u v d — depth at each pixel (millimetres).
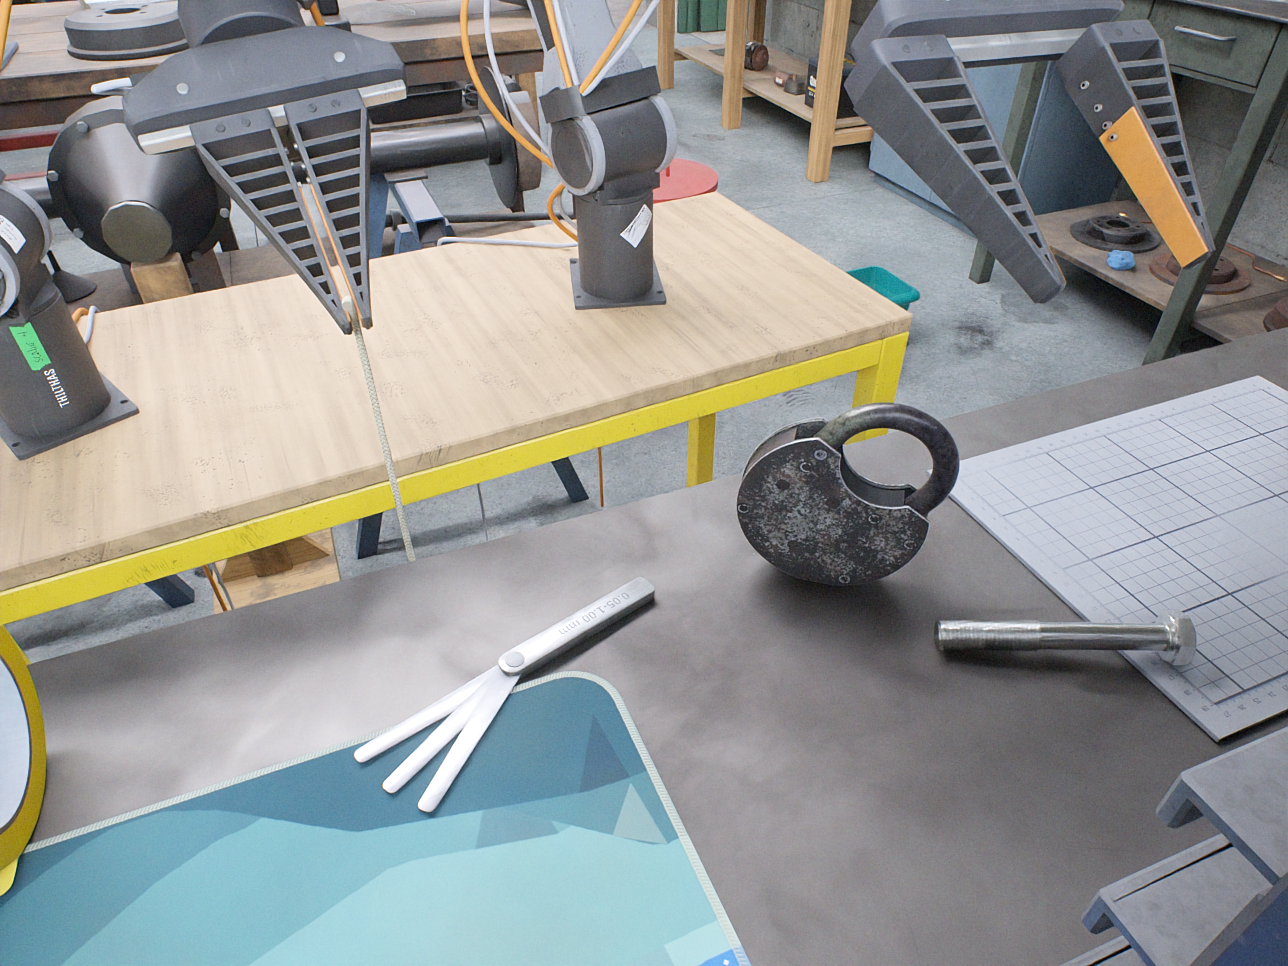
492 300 729
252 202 433
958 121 350
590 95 615
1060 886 346
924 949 328
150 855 356
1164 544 497
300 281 762
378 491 566
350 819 368
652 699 420
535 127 1507
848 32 4074
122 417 593
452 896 342
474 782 381
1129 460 560
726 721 410
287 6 445
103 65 1609
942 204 3110
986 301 2680
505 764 388
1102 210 2728
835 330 683
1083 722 407
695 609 466
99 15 1651
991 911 339
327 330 691
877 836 364
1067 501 528
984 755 394
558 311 713
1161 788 380
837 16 3124
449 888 344
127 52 1632
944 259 2923
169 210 1301
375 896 342
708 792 381
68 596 509
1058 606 465
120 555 507
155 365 651
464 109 3610
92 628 1656
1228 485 539
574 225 775
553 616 463
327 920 335
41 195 1342
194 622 462
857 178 3545
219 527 526
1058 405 617
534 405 603
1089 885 347
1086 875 350
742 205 3325
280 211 432
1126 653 435
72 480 541
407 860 353
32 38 1800
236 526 533
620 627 457
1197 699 413
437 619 462
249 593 1700
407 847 358
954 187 355
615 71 644
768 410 2218
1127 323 2560
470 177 3599
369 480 556
